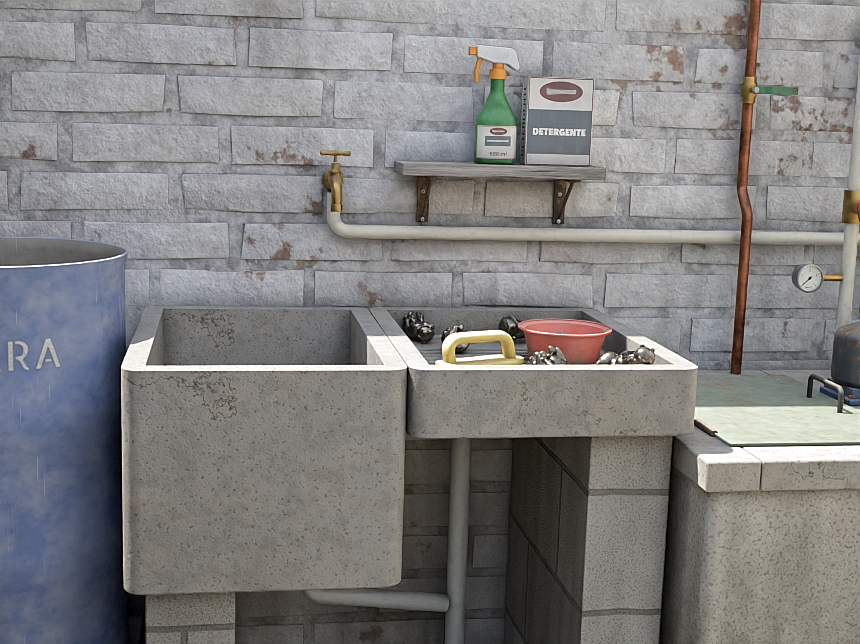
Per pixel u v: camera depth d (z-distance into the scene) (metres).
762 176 2.567
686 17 2.481
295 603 2.562
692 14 2.482
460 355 2.263
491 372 1.894
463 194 2.470
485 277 2.507
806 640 1.994
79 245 2.285
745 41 2.512
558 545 2.198
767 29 2.511
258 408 1.846
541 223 2.511
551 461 2.247
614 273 2.553
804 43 2.533
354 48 2.387
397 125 2.428
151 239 2.387
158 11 2.319
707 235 2.528
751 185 2.567
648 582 2.064
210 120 2.371
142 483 1.837
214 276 2.420
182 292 2.415
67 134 2.332
